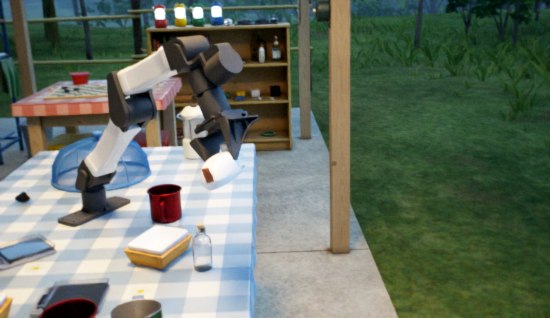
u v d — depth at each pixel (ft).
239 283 3.912
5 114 22.156
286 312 8.178
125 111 4.380
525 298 8.523
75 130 12.819
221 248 4.443
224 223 4.908
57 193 5.771
